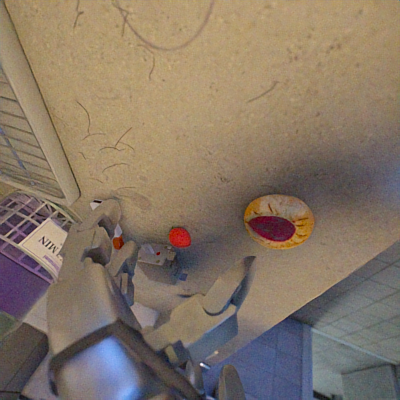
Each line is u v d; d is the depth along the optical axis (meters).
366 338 1.966
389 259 1.274
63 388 0.093
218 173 0.176
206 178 0.184
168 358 0.129
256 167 0.160
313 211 0.169
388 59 0.099
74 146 0.214
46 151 0.200
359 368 2.462
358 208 0.154
